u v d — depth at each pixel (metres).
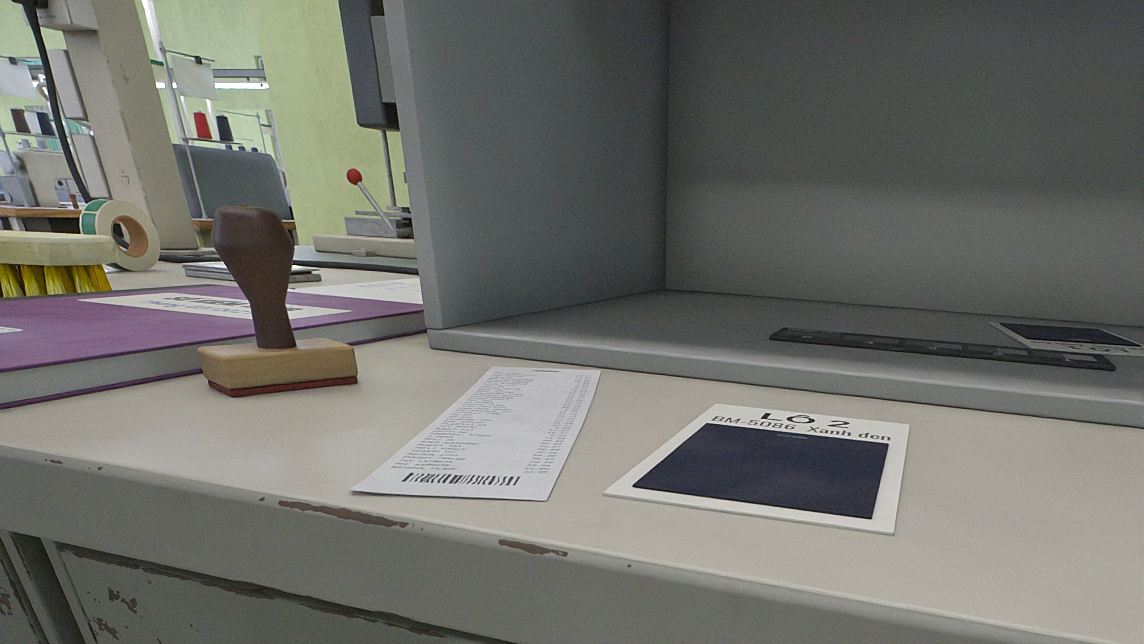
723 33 0.632
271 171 4.021
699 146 0.677
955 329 0.559
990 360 0.434
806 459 0.271
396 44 0.375
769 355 0.412
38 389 0.301
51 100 0.846
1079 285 0.635
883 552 0.203
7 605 0.387
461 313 0.454
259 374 0.324
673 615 0.194
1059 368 0.419
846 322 0.566
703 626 0.193
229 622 0.336
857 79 0.617
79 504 0.249
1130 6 0.546
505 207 0.474
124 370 0.330
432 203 0.412
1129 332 0.596
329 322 0.428
